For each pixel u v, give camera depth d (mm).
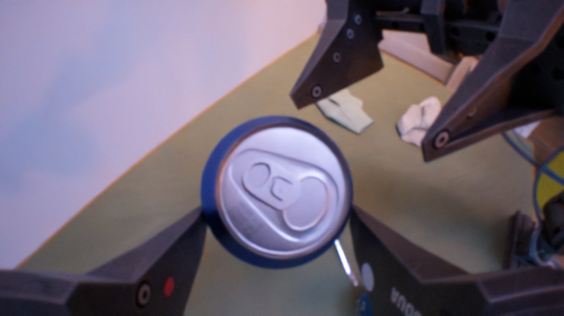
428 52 2116
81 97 323
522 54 82
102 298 54
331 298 385
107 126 386
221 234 107
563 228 322
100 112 362
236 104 600
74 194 384
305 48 772
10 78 231
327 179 108
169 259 86
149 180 462
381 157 562
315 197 107
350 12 160
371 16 171
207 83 542
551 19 76
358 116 599
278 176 104
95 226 397
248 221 101
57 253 357
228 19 490
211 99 581
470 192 537
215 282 379
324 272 408
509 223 495
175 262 90
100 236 389
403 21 156
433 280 67
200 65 496
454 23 130
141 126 449
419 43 2116
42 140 298
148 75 406
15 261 326
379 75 742
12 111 247
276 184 104
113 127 397
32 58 242
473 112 98
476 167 584
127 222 411
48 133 302
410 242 89
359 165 542
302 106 154
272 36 648
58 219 373
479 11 130
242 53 586
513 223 485
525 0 82
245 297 372
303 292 386
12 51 221
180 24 405
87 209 411
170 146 512
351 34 163
